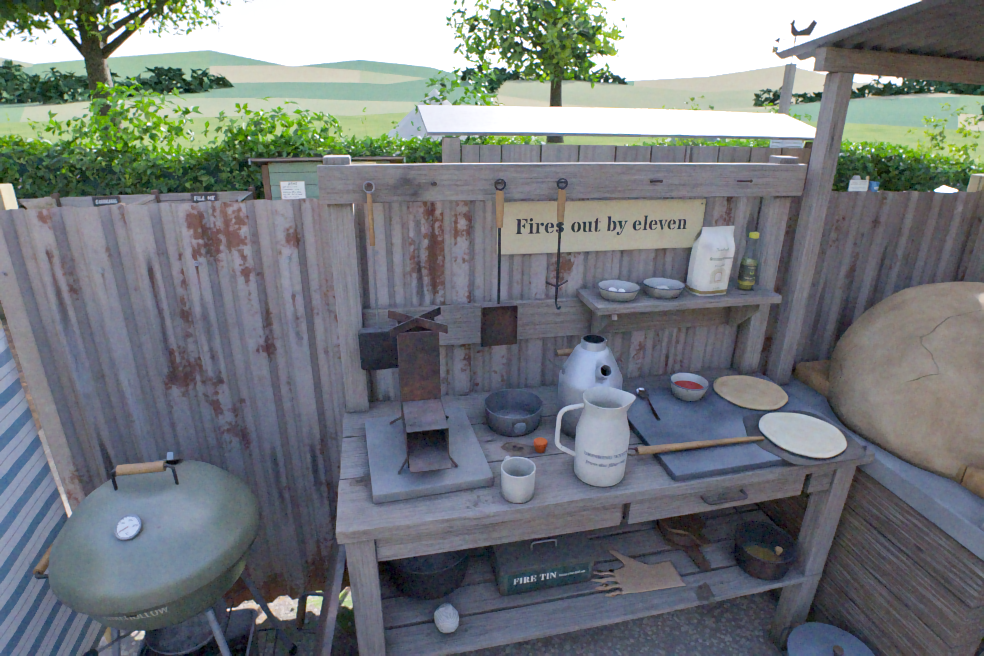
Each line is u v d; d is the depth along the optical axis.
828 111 1.687
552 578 1.671
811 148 1.937
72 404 1.610
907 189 7.139
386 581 1.706
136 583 1.140
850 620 1.721
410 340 1.396
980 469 1.438
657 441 1.548
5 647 1.285
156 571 1.159
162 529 1.202
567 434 1.612
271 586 1.987
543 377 1.923
